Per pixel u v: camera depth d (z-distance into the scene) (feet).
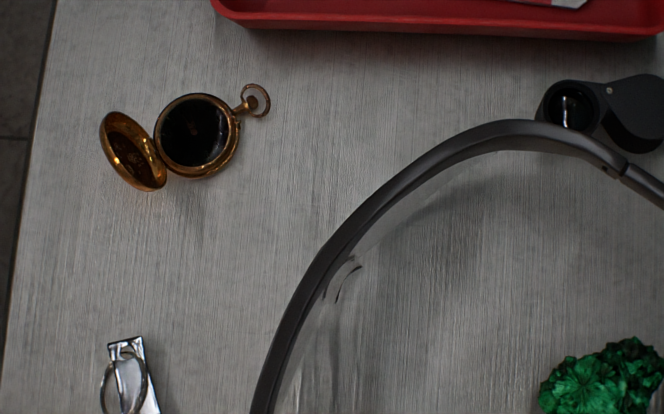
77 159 1.239
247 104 1.226
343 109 1.236
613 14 1.238
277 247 1.200
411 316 1.173
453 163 1.096
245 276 1.194
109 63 1.267
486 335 1.163
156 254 1.205
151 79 1.258
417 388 1.153
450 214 1.198
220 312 1.185
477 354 1.158
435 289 1.178
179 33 1.271
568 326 1.160
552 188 1.199
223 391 1.163
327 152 1.224
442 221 1.197
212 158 1.205
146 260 1.204
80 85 1.262
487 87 1.233
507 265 1.180
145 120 1.246
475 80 1.236
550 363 1.151
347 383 1.158
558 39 1.243
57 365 1.180
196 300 1.190
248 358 1.171
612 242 1.180
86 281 1.202
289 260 1.195
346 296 1.182
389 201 1.058
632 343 1.081
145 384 1.145
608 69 1.231
